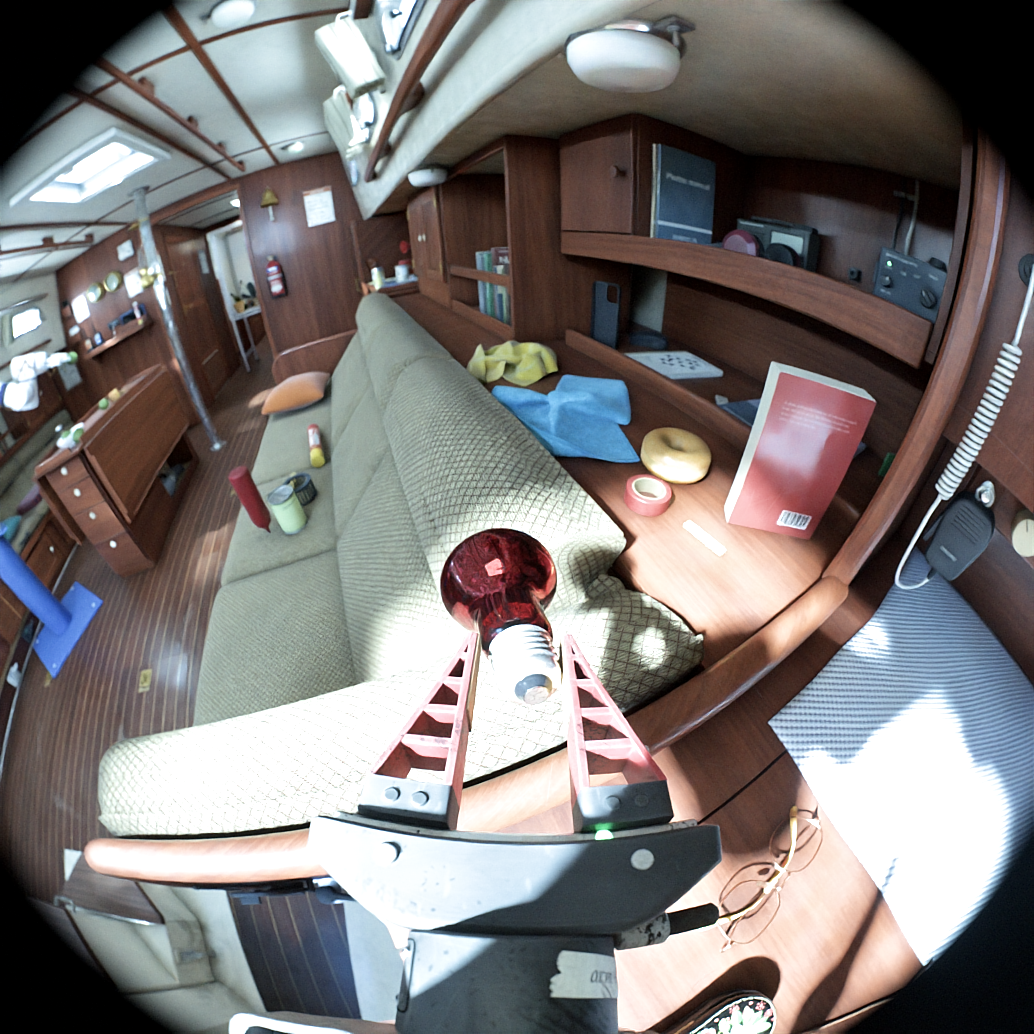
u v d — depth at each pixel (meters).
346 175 1.967
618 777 0.244
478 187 1.006
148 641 1.067
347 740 0.237
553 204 0.670
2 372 0.847
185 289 2.420
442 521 0.400
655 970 0.120
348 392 1.238
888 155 0.178
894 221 0.268
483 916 0.052
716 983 0.098
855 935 0.082
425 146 0.579
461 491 0.393
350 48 0.361
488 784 0.200
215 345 3.194
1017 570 0.194
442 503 0.408
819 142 0.256
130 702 0.855
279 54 0.467
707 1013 0.073
